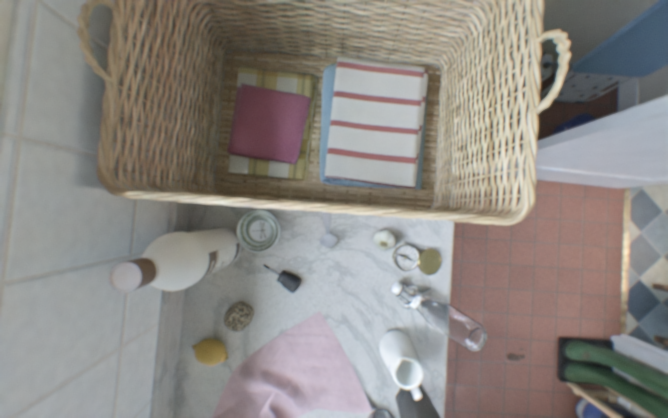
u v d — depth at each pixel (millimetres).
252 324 520
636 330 1429
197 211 528
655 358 1229
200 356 470
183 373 515
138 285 263
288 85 518
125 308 382
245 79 515
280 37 489
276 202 282
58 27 266
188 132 430
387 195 527
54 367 286
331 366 517
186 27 408
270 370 515
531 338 1422
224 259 431
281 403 511
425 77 478
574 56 1344
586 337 1425
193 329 519
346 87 470
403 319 523
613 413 1191
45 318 274
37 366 269
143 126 333
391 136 476
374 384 517
